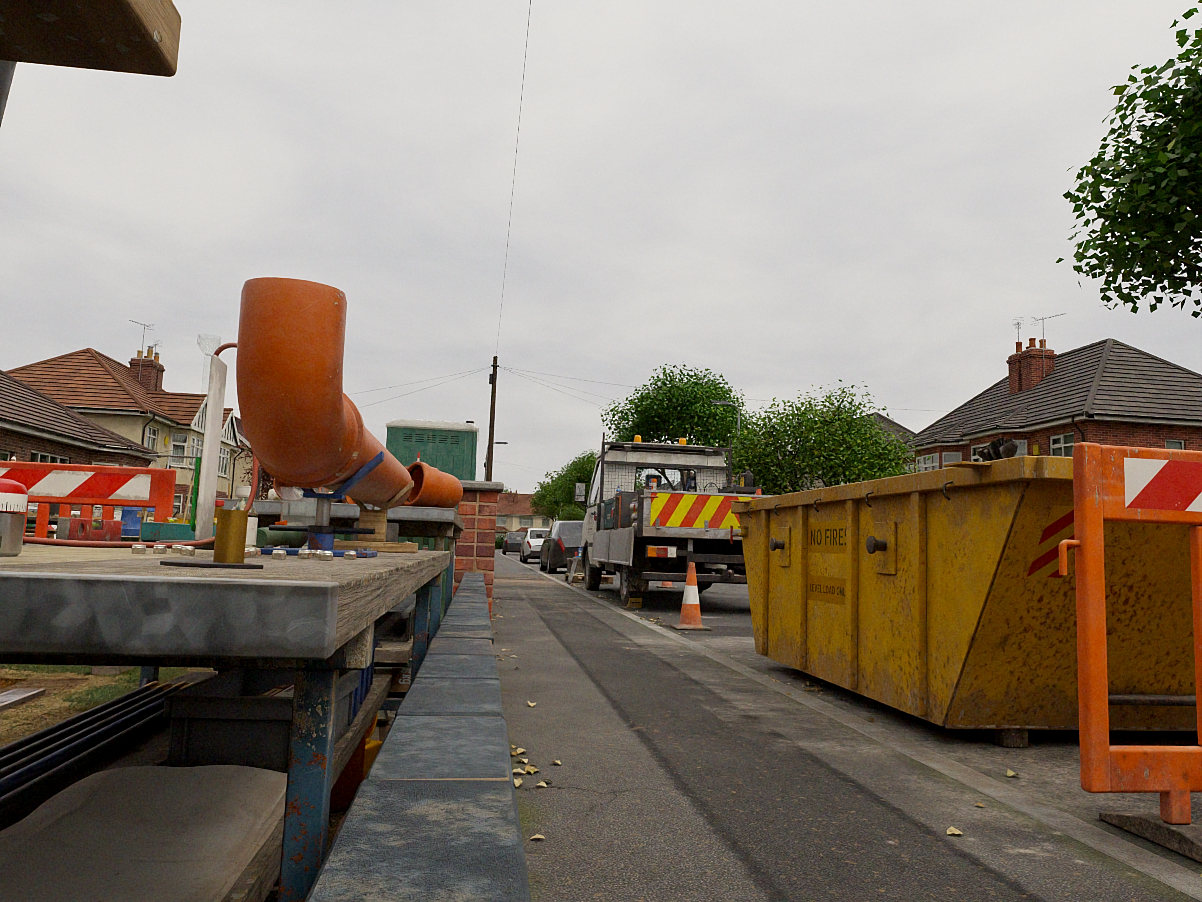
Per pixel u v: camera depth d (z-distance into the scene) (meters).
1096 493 2.244
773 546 4.997
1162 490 2.276
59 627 0.438
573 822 2.207
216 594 0.450
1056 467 2.759
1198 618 2.267
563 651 5.788
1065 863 2.041
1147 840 2.236
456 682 1.007
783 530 5.040
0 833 0.849
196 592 0.449
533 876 1.836
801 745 3.197
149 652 0.443
